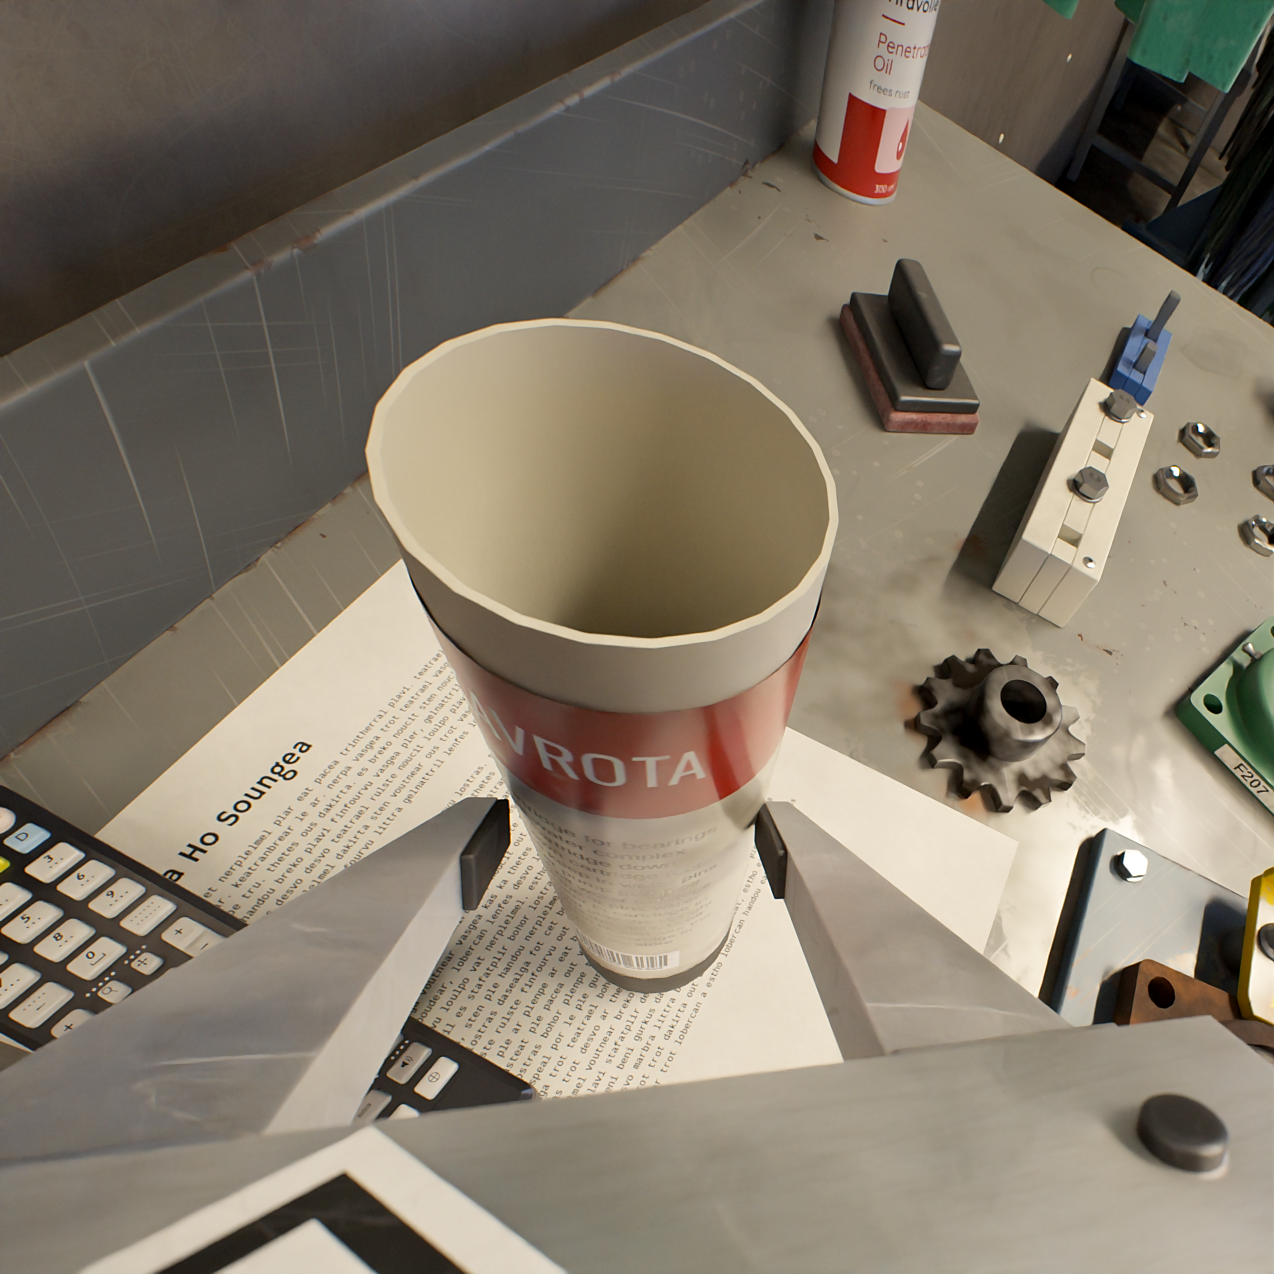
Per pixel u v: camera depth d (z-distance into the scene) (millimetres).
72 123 207
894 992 90
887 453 431
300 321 258
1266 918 336
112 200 223
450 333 323
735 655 89
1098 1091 54
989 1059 56
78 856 217
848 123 490
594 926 189
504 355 94
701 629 155
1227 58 144
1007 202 603
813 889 118
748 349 428
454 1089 218
